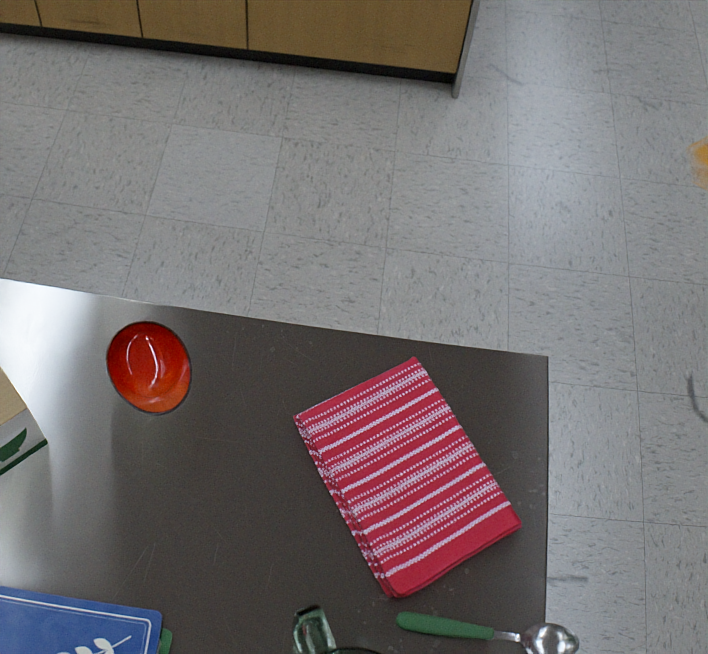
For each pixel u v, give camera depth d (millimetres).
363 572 900
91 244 2240
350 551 915
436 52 2407
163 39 2556
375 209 2293
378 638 854
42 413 1025
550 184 2330
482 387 1035
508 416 1009
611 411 1915
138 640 850
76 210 2308
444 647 845
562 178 2342
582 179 2338
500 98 2530
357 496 940
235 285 2158
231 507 950
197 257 2211
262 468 979
